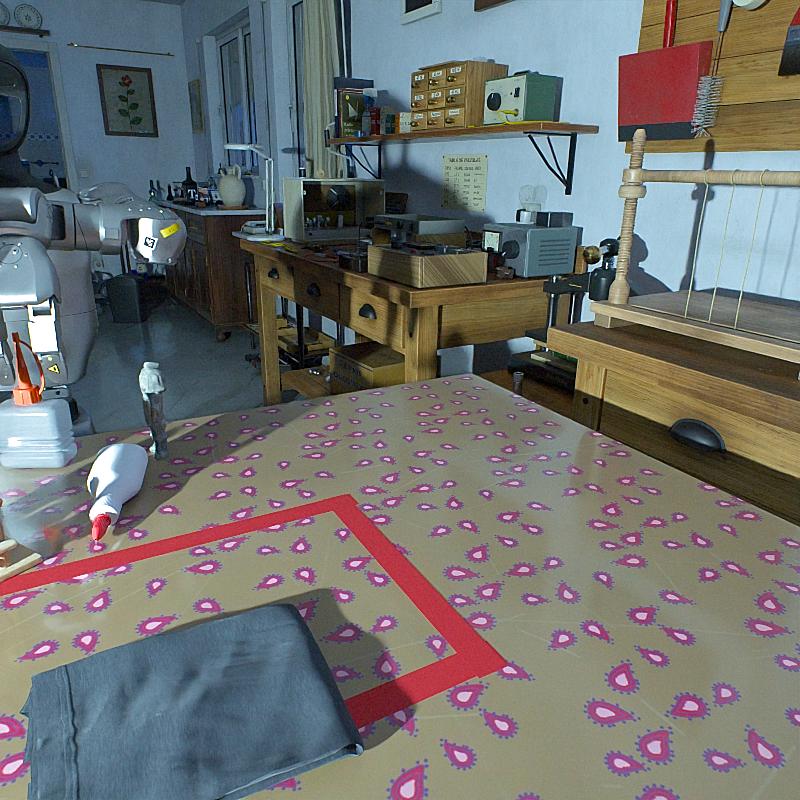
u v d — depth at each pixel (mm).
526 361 1728
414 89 2335
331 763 400
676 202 1692
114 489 676
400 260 1753
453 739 418
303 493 734
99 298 5101
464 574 591
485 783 389
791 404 847
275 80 3957
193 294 4774
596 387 1210
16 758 400
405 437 893
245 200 4820
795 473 903
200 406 3246
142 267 5623
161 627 516
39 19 4999
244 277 4404
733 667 484
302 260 2278
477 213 2428
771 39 1406
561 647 502
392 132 2545
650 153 1736
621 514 700
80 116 5355
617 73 1785
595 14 1817
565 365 1652
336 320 2227
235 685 435
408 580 580
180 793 363
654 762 405
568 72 1935
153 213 823
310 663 455
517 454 845
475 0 2206
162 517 678
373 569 596
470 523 677
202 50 5145
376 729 425
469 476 782
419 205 2765
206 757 387
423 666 480
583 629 522
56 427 762
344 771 395
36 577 576
